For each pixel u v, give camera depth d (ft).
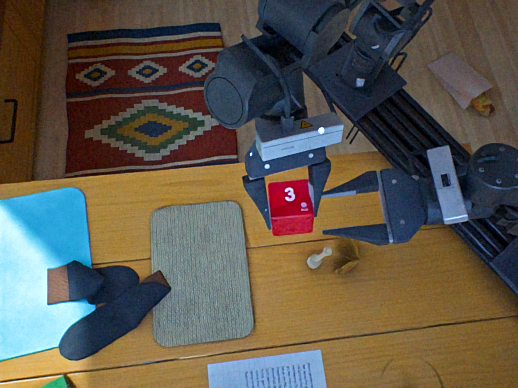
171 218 2.199
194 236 2.171
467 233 2.174
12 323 1.980
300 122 1.341
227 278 2.103
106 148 4.975
